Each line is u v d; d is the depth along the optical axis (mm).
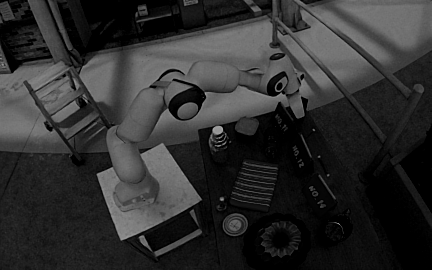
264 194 709
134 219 778
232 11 3674
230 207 716
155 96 733
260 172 808
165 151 1092
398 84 777
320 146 806
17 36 3603
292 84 823
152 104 716
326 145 796
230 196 755
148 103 717
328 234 442
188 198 824
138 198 834
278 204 654
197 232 989
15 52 3727
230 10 3722
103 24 4446
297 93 851
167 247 938
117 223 769
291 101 824
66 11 3402
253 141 975
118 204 852
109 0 5648
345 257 332
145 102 720
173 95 704
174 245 942
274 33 2525
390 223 519
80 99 2457
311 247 436
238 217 658
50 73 1896
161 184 920
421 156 539
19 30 3563
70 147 1727
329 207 498
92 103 1943
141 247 775
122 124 768
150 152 1106
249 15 3415
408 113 673
